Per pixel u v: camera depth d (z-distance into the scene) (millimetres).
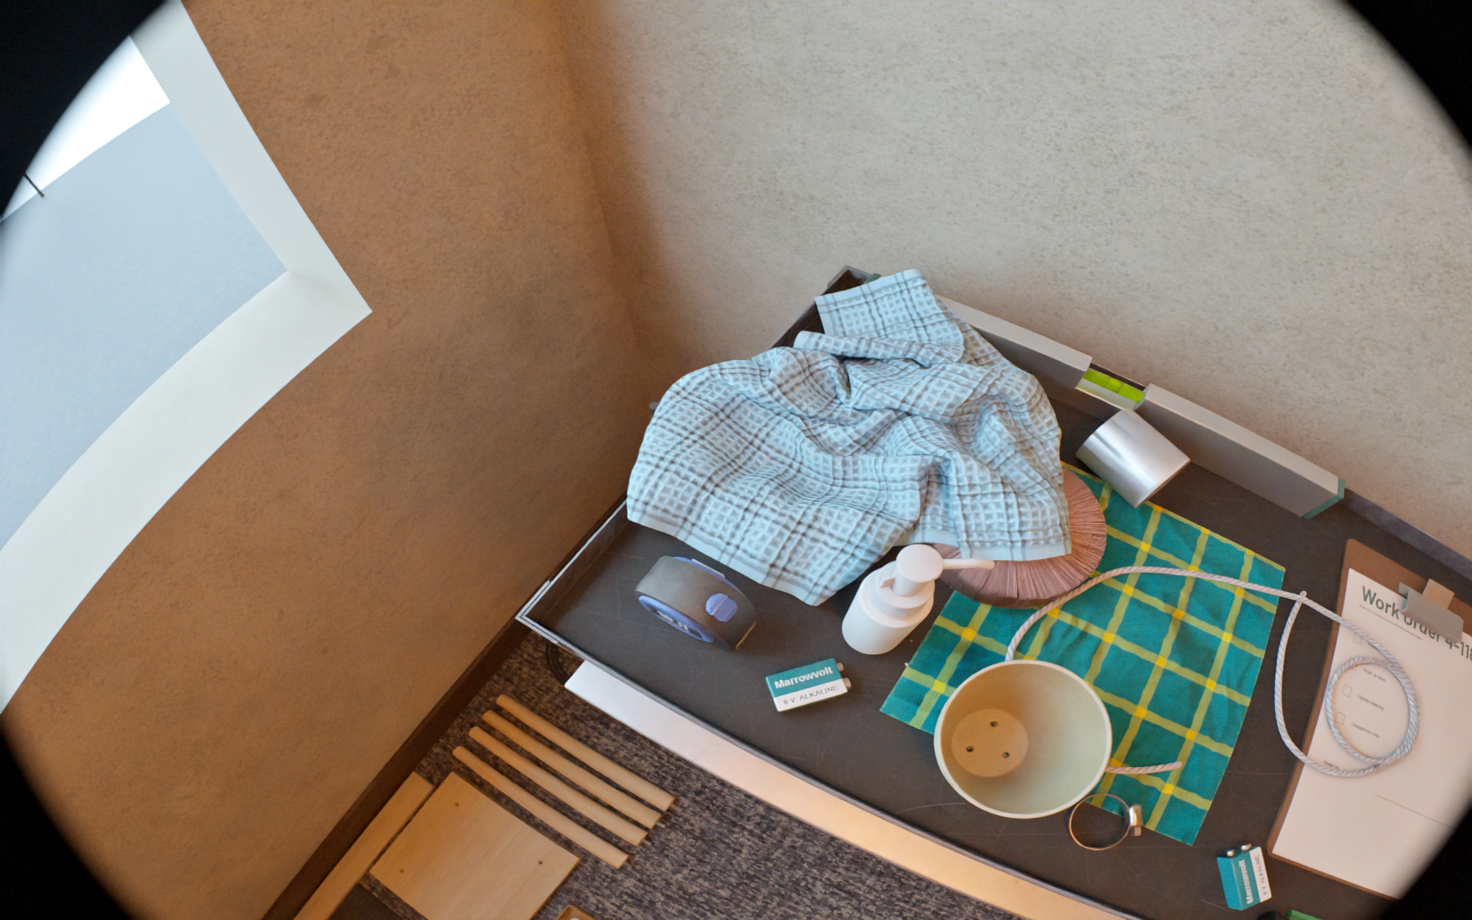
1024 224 523
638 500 440
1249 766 350
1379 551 432
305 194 456
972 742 370
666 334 1020
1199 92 335
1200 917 296
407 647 959
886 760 372
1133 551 443
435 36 454
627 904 1008
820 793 376
